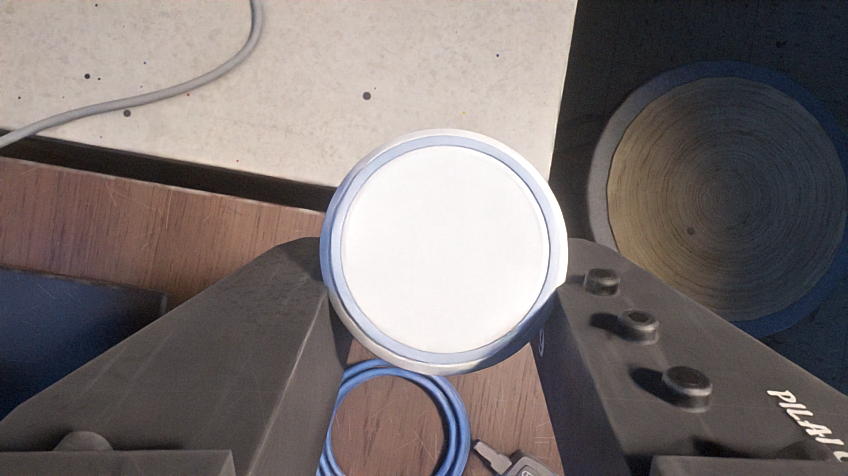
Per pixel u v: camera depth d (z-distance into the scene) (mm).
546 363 108
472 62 434
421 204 100
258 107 425
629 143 642
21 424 68
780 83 655
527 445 424
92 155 767
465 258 99
